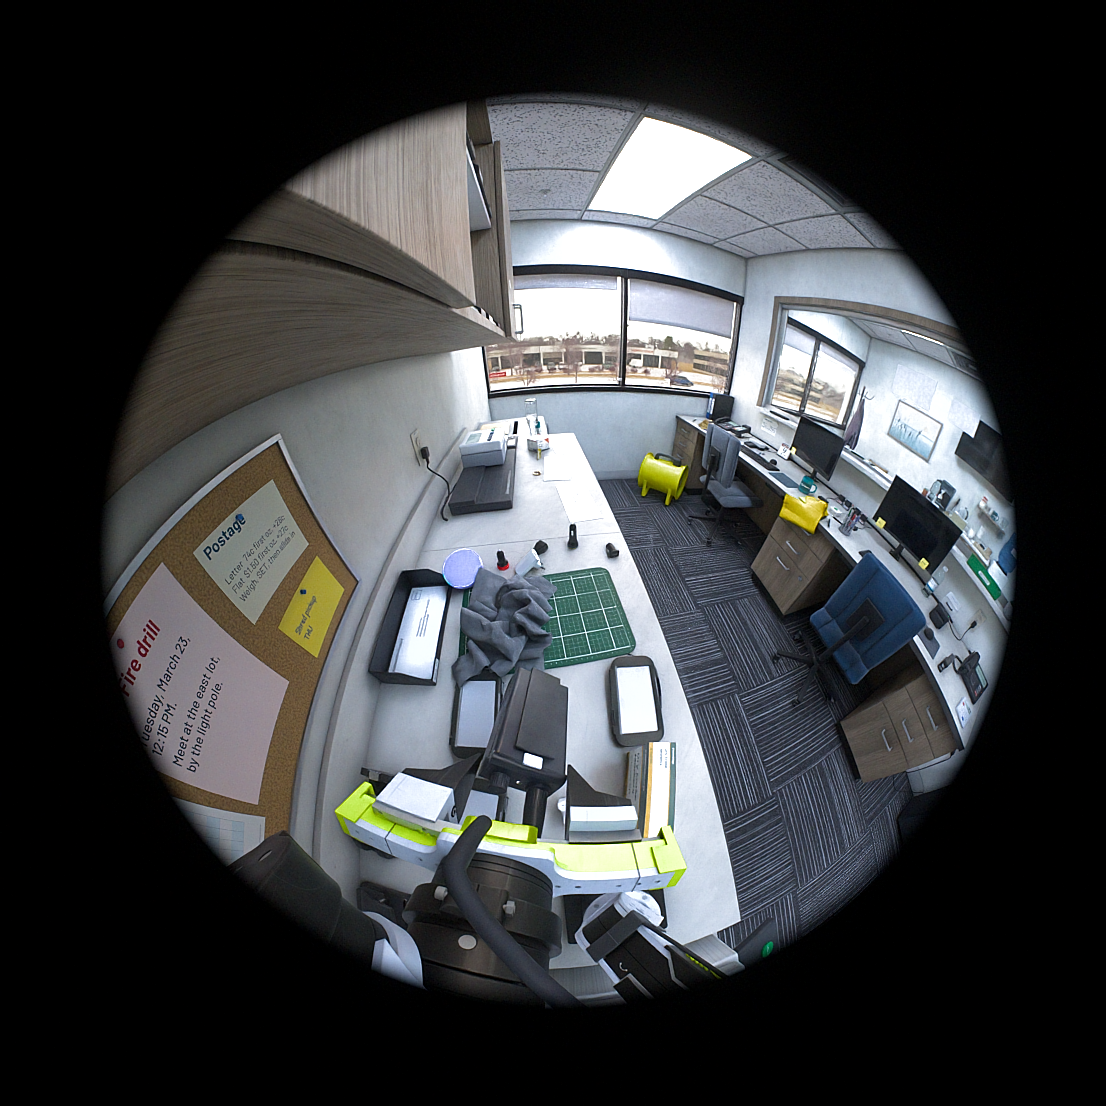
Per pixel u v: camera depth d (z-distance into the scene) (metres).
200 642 0.107
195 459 0.109
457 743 0.352
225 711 0.112
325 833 0.152
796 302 0.998
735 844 0.567
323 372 0.264
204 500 0.126
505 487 0.917
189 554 0.107
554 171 0.511
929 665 0.335
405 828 0.078
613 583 0.620
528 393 2.172
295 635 0.258
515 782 0.150
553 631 0.532
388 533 0.588
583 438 2.542
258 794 0.100
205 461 0.124
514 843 0.073
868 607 0.603
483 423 1.765
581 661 0.480
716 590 1.685
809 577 1.137
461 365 1.270
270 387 0.160
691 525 2.237
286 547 0.262
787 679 1.130
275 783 0.132
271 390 0.180
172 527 0.085
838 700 0.929
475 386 1.644
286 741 0.182
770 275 1.074
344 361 0.249
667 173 0.425
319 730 0.256
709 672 1.262
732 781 0.808
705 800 0.269
